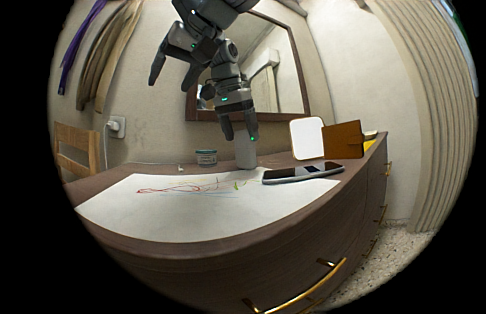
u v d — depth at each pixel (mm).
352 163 217
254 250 57
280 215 98
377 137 444
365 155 243
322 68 1169
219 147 501
